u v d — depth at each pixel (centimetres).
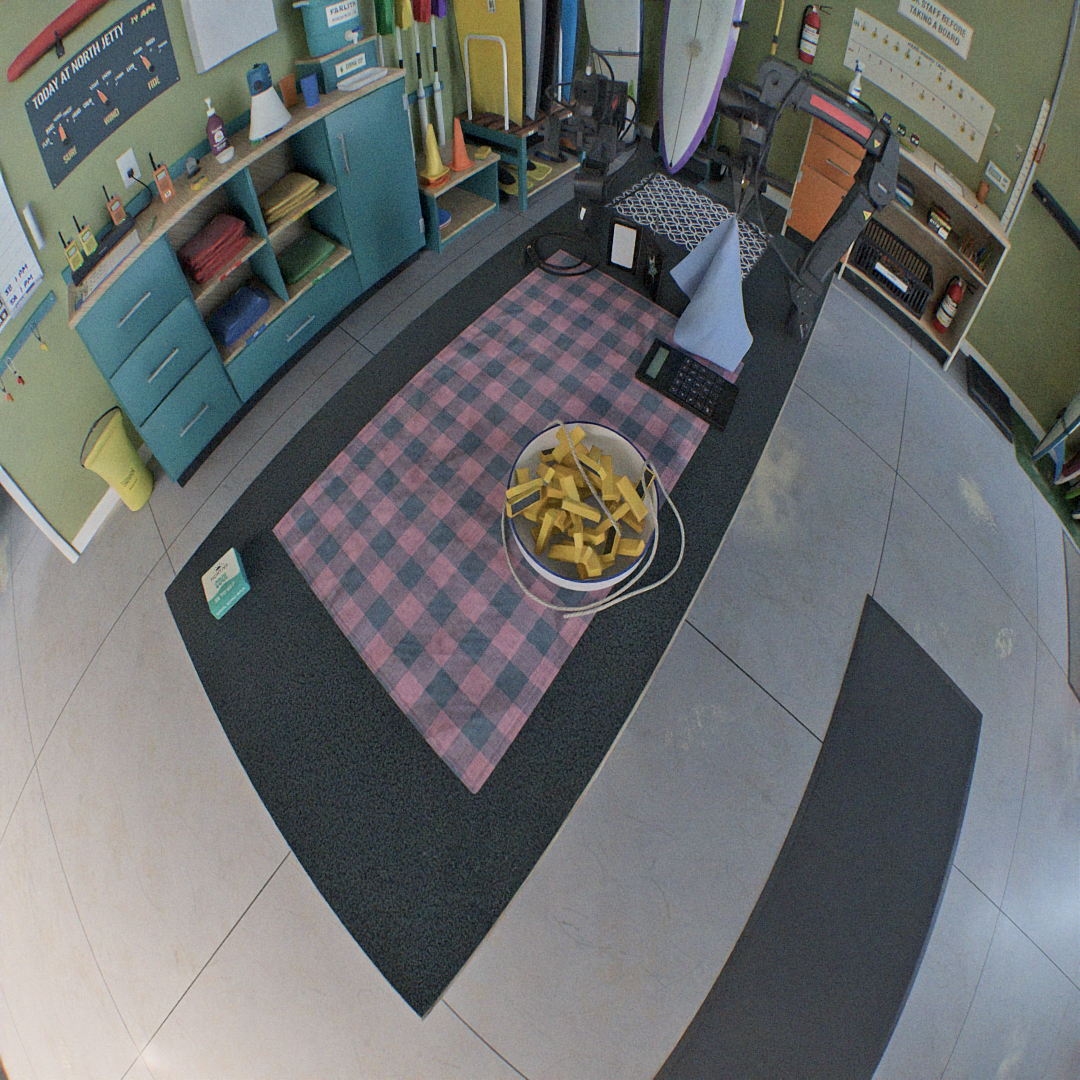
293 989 95.3
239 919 102.4
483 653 60.2
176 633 142.3
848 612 146.7
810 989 93.1
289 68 147.2
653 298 90.9
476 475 72.2
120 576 151.8
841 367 203.8
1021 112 101.8
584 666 59.6
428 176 208.1
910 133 177.3
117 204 105.9
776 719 132.0
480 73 212.8
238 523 68.8
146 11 75.6
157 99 104.3
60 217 90.3
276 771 52.4
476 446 74.7
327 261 188.5
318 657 59.6
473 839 50.3
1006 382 204.2
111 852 102.4
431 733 55.6
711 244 76.6
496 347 84.8
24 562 152.9
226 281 178.2
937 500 168.9
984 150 140.1
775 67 53.3
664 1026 94.3
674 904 110.2
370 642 60.6
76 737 118.6
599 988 100.6
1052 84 69.1
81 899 90.1
